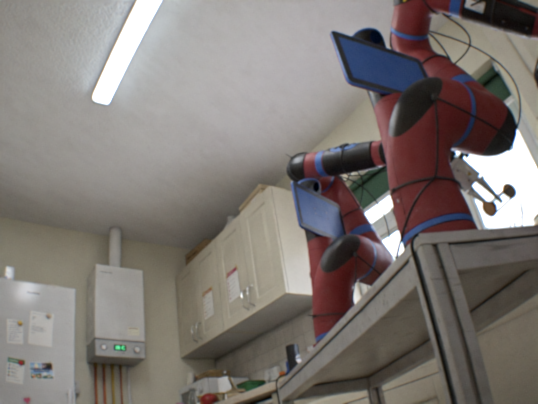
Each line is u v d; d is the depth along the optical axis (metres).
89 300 3.391
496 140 0.871
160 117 2.772
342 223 1.582
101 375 3.234
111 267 3.451
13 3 1.929
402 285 0.616
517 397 1.154
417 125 0.805
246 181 3.468
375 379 1.354
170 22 2.209
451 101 0.813
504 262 0.571
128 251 3.917
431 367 1.443
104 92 2.426
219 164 3.249
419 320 0.887
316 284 1.334
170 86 2.573
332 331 0.886
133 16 2.058
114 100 2.595
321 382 1.355
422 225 0.763
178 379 3.552
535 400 1.101
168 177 3.296
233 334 3.229
